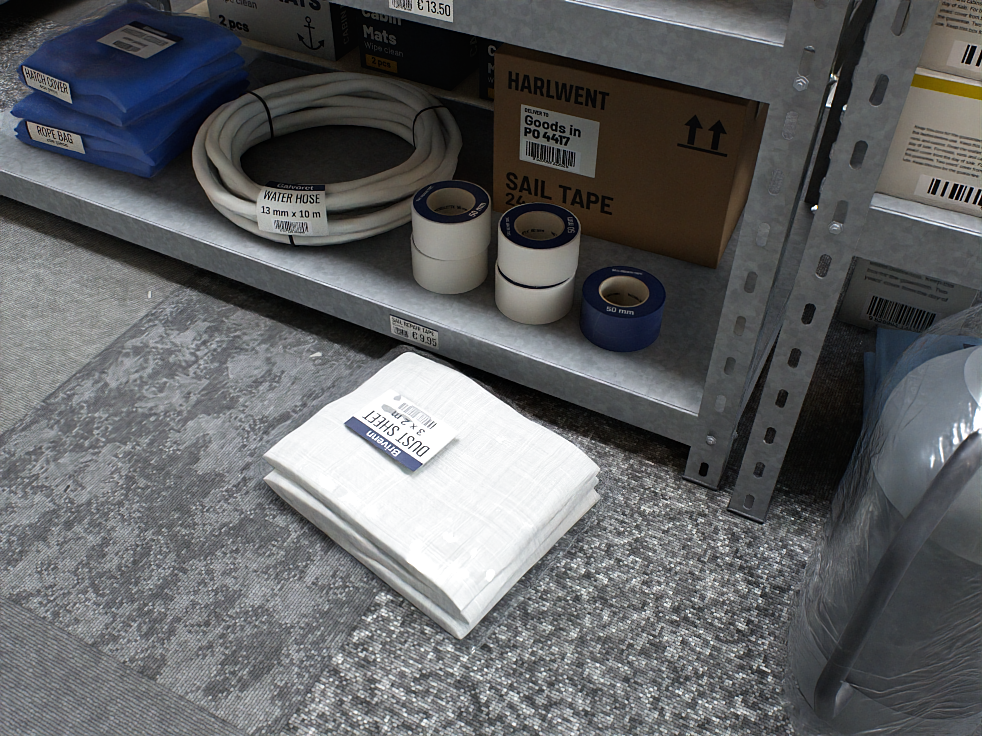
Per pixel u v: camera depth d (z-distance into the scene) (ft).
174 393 3.717
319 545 3.195
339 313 3.765
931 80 2.168
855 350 3.905
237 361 3.850
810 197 4.094
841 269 2.497
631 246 3.865
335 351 3.895
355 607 3.022
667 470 3.436
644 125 3.497
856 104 2.207
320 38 5.017
